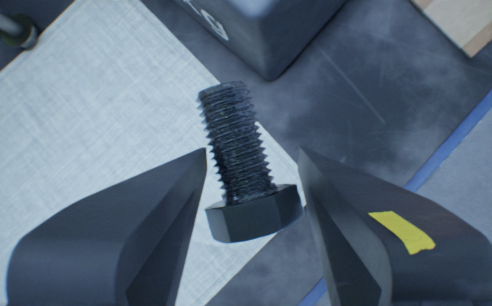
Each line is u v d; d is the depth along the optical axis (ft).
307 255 1.205
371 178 0.351
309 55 1.259
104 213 0.281
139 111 1.300
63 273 0.231
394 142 1.207
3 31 1.273
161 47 1.311
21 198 1.318
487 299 0.235
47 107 1.336
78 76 1.334
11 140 1.340
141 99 1.303
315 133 1.235
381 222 0.263
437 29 1.223
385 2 1.247
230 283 1.223
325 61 1.251
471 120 1.207
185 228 0.393
